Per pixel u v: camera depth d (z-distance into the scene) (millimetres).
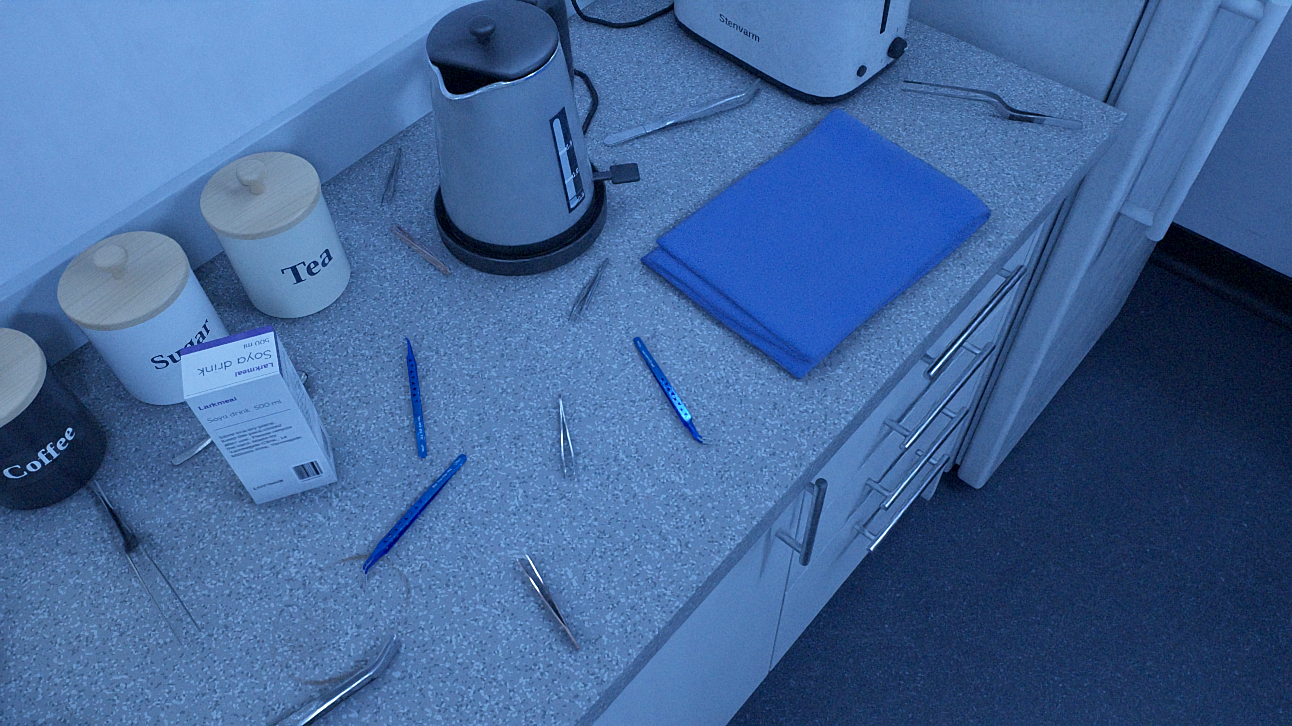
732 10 1155
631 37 1253
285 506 876
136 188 966
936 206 1028
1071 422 1972
